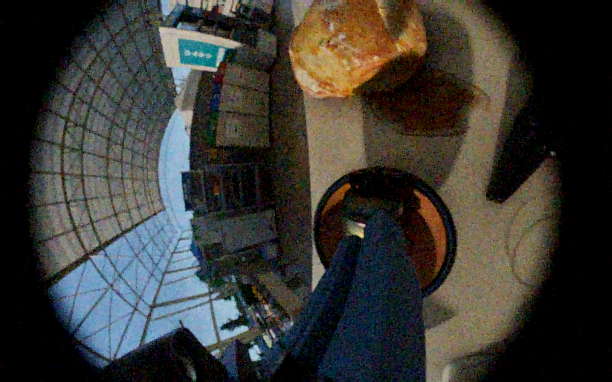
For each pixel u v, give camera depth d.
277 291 0.954
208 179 1.777
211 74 1.485
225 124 1.268
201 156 1.671
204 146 1.684
